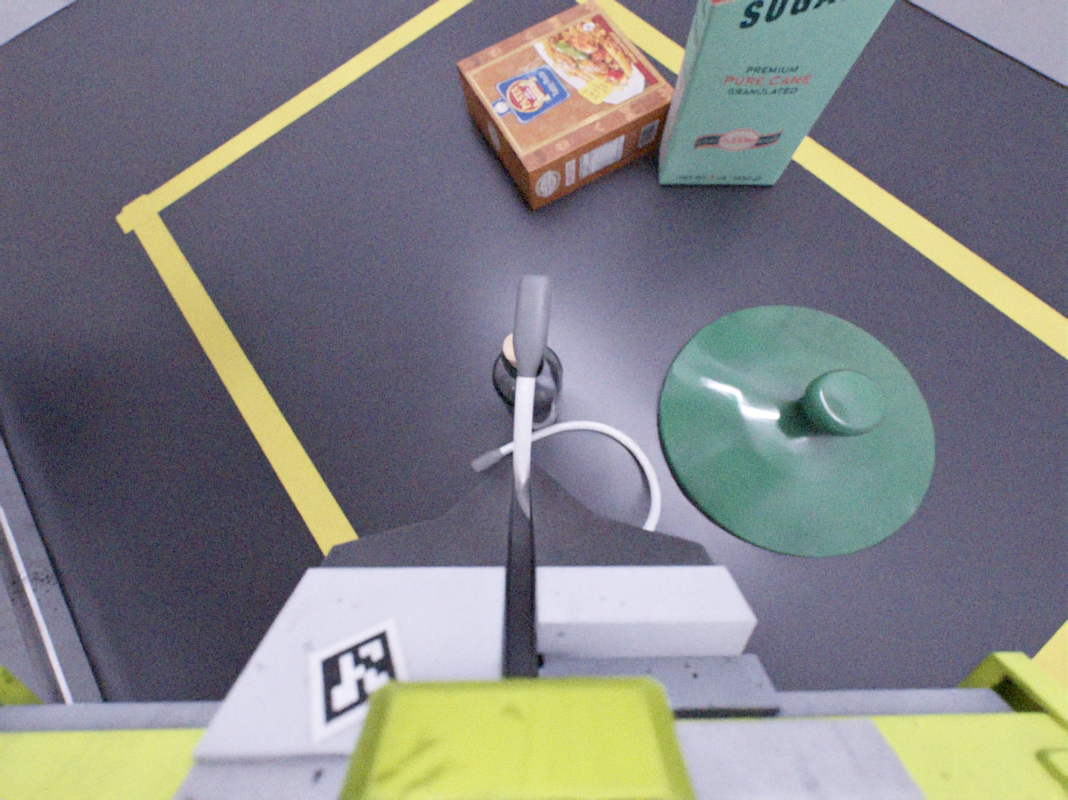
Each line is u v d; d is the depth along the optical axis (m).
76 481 0.275
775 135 0.247
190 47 0.385
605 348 0.267
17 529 0.258
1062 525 0.217
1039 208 0.266
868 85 0.304
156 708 0.062
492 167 0.315
